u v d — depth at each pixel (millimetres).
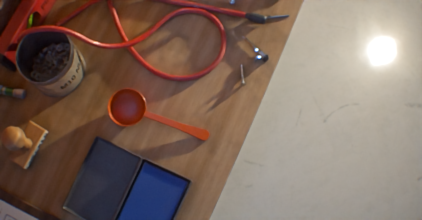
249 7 635
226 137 589
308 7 1621
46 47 603
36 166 579
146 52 618
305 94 1539
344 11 1618
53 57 599
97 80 609
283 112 1523
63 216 563
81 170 573
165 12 633
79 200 566
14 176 576
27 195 569
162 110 598
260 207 1446
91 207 564
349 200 1449
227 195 1456
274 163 1481
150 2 637
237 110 598
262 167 1478
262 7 635
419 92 1542
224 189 1460
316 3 1625
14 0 610
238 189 1460
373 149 1491
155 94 604
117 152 581
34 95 604
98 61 615
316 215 1438
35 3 585
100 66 614
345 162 1481
